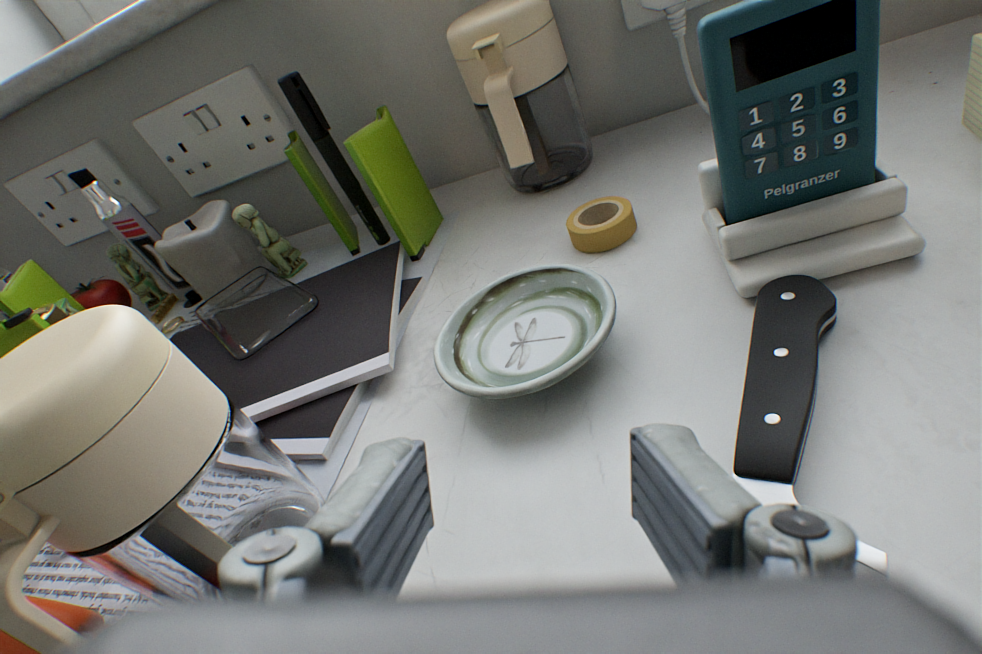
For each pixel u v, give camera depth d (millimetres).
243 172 539
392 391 315
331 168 425
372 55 462
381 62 465
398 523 107
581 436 241
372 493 102
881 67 381
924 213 263
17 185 577
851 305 239
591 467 227
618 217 333
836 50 218
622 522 204
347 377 316
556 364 267
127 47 455
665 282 297
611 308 260
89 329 182
